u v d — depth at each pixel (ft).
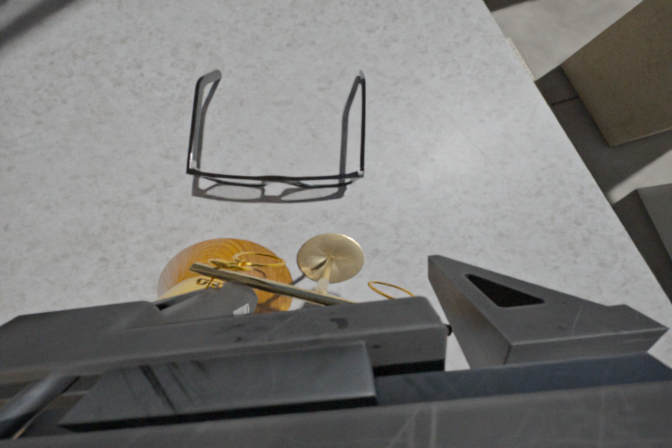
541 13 3.203
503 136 0.684
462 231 0.669
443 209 0.674
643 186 3.031
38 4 0.741
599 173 3.053
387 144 0.690
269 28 0.720
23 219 0.699
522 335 0.167
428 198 0.677
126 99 0.715
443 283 0.264
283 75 0.709
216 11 0.727
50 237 0.694
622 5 3.185
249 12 0.724
